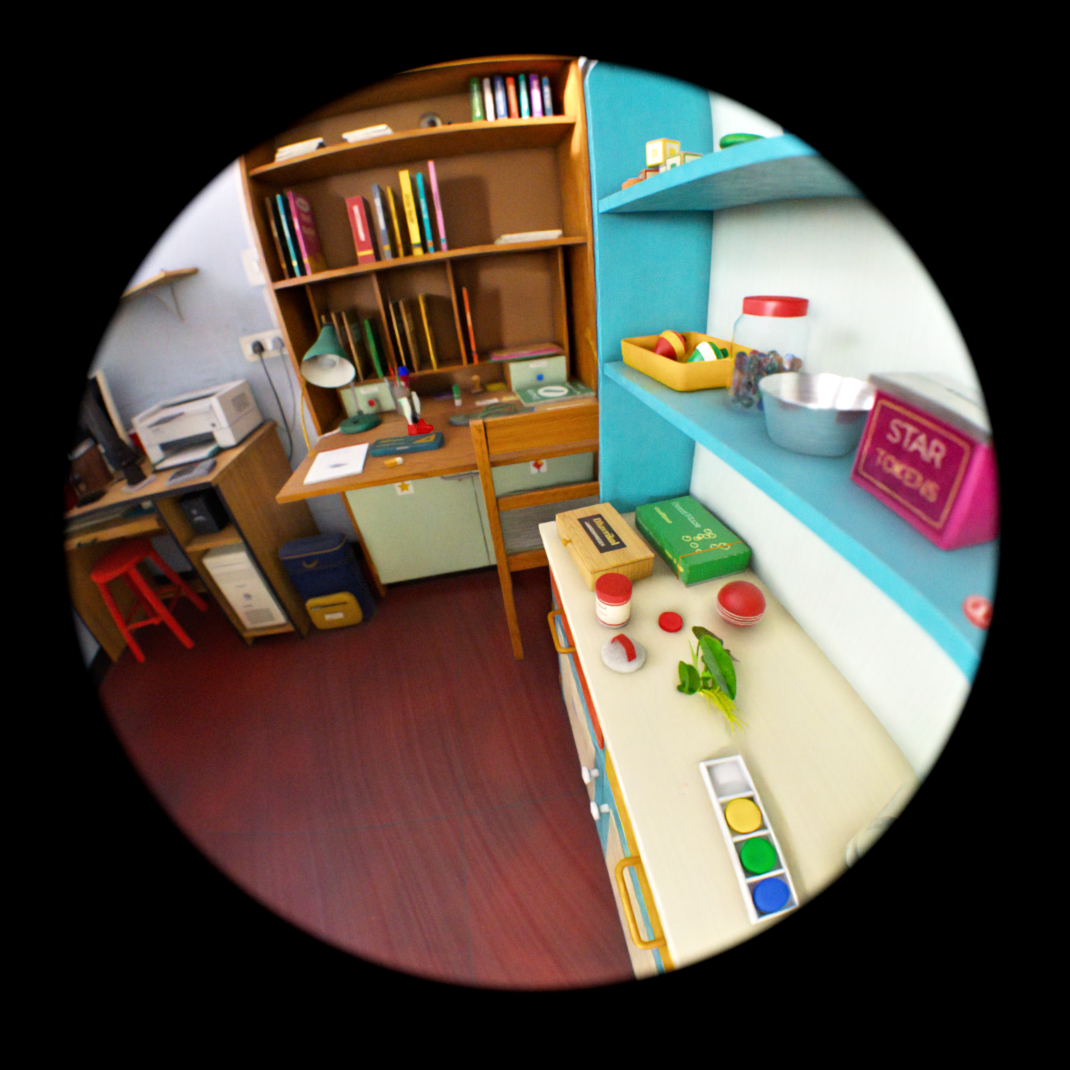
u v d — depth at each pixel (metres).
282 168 0.943
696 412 0.463
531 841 0.922
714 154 0.291
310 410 1.274
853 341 0.408
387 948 0.726
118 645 1.518
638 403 0.757
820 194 0.363
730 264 0.590
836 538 0.262
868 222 0.336
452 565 1.696
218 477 1.155
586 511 0.819
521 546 1.196
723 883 0.337
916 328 0.325
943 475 0.219
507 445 0.948
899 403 0.246
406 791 1.048
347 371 1.170
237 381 1.426
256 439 1.403
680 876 0.349
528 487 1.553
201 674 1.435
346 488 0.978
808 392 0.396
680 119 0.513
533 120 0.966
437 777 1.077
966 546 0.225
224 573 1.357
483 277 1.415
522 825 0.956
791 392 0.399
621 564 0.679
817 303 0.445
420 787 1.056
